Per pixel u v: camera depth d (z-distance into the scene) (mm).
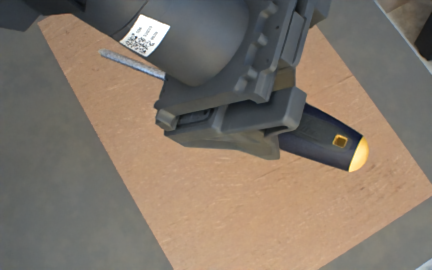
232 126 339
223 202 709
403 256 689
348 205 709
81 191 713
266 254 688
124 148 731
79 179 718
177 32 307
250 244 692
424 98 759
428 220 704
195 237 695
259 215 704
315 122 409
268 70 305
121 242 693
